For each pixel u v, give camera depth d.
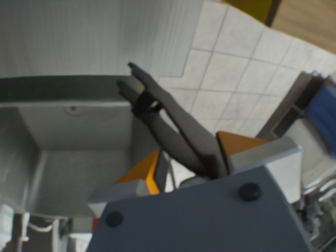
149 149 0.437
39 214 0.558
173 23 0.157
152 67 0.189
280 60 1.303
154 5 0.141
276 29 0.190
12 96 0.207
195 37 1.065
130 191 0.073
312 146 1.503
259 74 1.380
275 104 1.719
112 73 0.185
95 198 0.076
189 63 1.201
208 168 0.094
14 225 1.008
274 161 0.059
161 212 0.051
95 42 0.155
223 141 0.094
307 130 1.583
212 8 0.937
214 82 1.364
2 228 0.390
